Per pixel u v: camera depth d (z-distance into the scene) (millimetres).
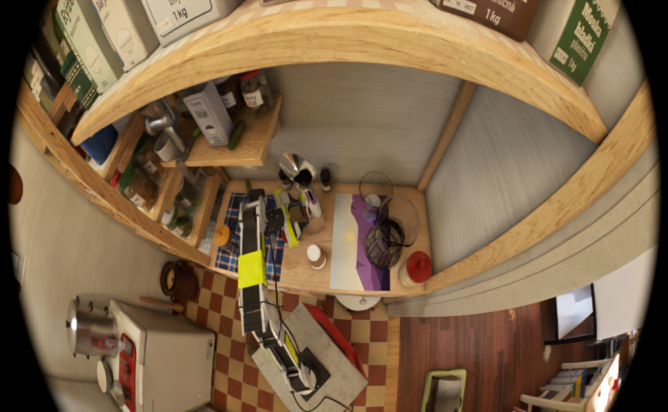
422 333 1265
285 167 537
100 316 433
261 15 100
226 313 1387
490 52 77
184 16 102
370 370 1186
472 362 1085
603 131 60
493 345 1102
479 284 374
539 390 721
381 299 1412
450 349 1173
